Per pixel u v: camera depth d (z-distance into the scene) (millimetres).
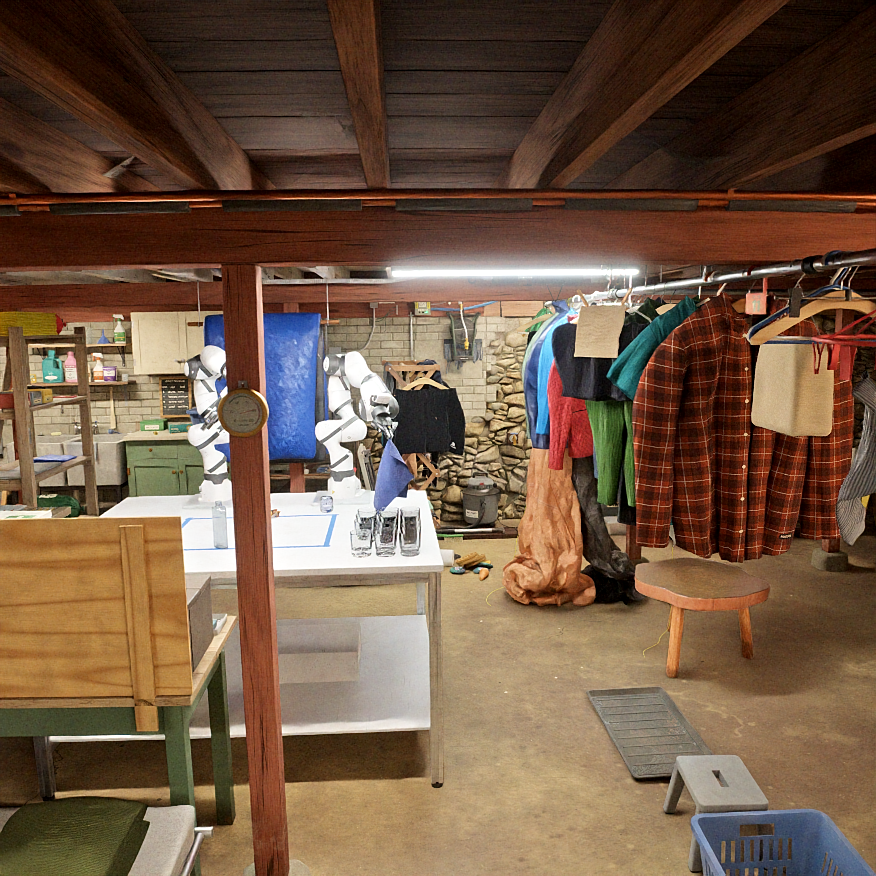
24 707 2094
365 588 5281
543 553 4687
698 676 3879
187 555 2965
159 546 2065
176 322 6496
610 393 3061
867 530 6552
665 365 2240
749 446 2334
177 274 4319
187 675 2120
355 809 2831
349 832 2698
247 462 2066
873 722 3372
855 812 2740
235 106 1714
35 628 2079
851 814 2729
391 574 2828
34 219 1925
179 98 1501
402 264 2081
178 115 1494
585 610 4821
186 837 1939
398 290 5081
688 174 1953
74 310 6707
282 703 3169
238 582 2111
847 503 1571
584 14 1222
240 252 1963
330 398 3875
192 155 1598
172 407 6840
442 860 2547
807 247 2036
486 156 2273
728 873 2450
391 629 3950
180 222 1945
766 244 2029
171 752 2176
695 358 2245
